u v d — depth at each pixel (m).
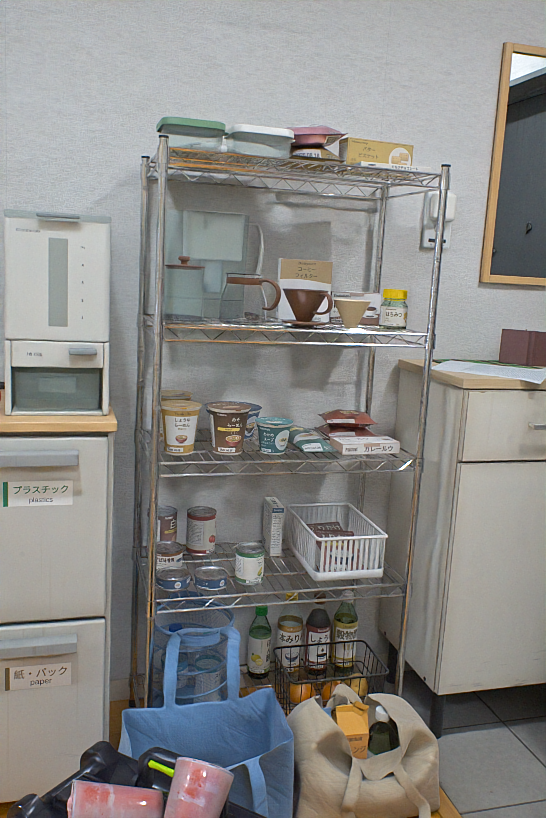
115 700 2.056
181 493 2.007
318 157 1.683
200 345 1.947
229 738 1.677
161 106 1.814
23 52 1.711
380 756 1.663
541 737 2.000
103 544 1.545
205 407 1.845
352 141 1.704
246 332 1.974
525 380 1.803
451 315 2.127
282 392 2.032
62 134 1.765
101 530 1.538
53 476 1.492
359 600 2.217
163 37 1.786
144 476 1.971
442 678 1.886
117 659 2.044
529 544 1.883
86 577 1.548
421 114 1.994
